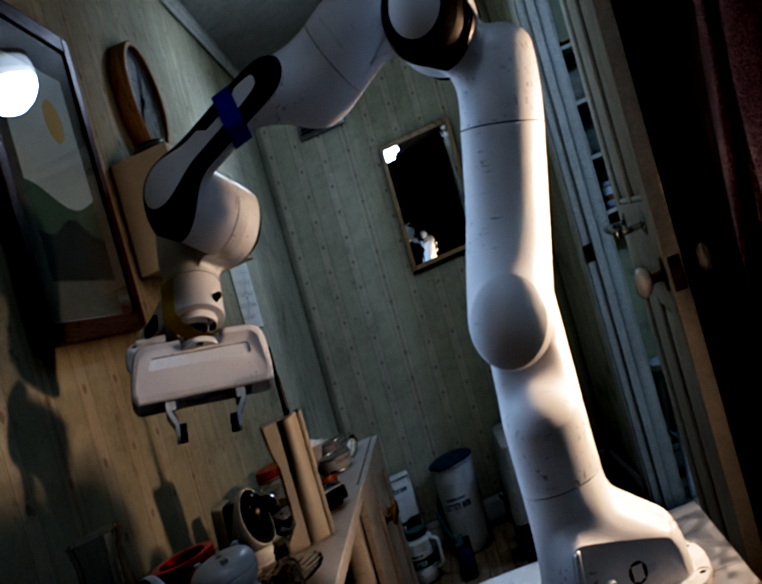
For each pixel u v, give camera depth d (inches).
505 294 34.47
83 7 72.15
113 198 66.12
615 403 131.92
